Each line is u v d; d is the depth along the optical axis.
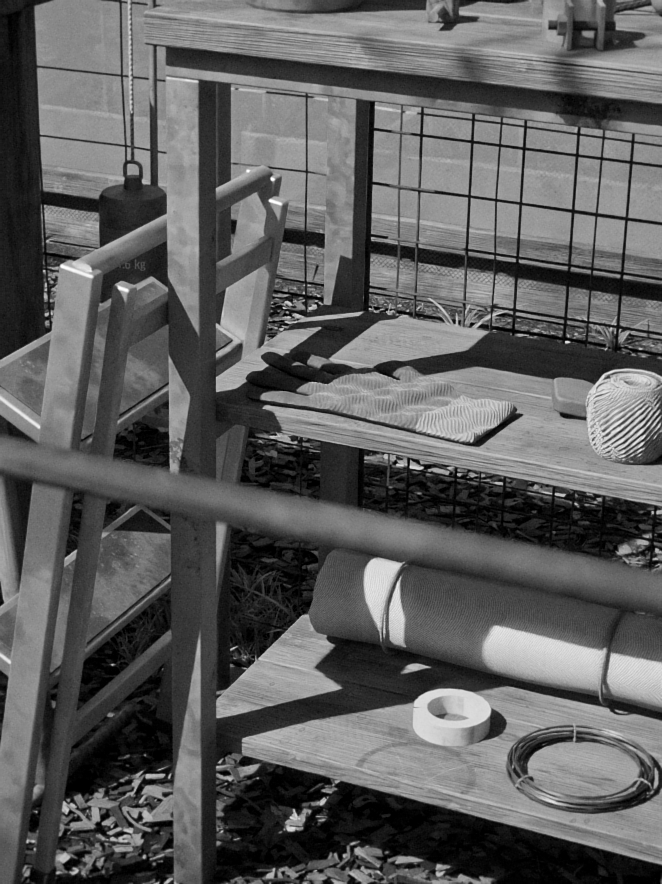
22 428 1.637
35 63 2.038
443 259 3.367
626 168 3.171
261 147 3.543
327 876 1.866
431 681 1.902
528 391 1.724
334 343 1.825
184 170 1.585
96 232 3.636
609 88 1.403
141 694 2.164
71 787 2.011
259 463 2.761
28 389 1.658
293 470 2.739
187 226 1.601
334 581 1.922
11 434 2.094
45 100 3.575
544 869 1.894
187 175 1.585
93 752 2.042
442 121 3.510
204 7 1.554
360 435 1.639
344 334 1.848
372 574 1.919
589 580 0.166
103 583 1.866
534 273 3.307
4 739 1.742
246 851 1.890
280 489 2.672
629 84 1.396
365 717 1.838
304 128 3.627
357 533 0.174
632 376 1.591
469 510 2.624
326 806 1.972
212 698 1.784
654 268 3.189
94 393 1.698
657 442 1.572
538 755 1.784
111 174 3.570
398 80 1.483
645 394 1.558
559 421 1.661
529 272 3.310
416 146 3.308
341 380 1.709
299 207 3.415
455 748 1.792
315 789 1.994
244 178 1.777
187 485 0.181
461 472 2.748
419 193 1.887
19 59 2.014
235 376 1.742
